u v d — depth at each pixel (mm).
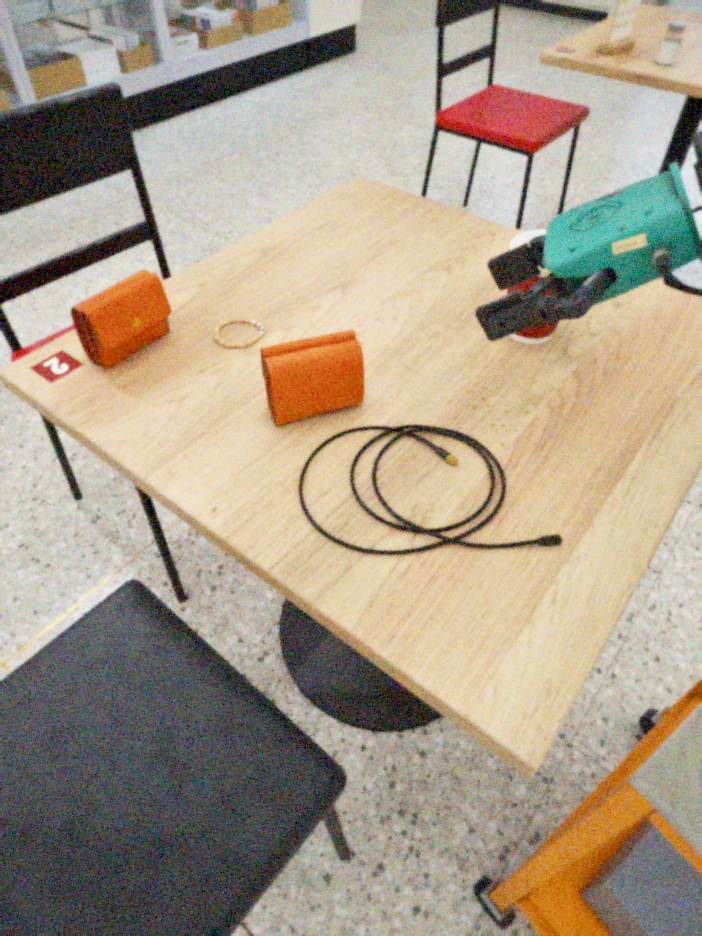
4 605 1332
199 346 752
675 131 1801
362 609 514
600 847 850
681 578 1395
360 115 3326
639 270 444
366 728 1159
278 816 645
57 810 647
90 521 1486
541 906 804
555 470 621
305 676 1218
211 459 626
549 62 1609
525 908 817
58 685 736
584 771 1119
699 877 742
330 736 1156
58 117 1037
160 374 715
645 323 793
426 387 705
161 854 621
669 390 705
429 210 998
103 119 1094
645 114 3379
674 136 1808
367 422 665
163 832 634
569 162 2226
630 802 481
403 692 1194
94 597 1348
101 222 2492
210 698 727
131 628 787
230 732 702
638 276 448
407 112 3364
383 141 3087
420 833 1050
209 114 3314
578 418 673
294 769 676
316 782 667
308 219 974
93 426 657
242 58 3426
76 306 668
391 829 1054
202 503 588
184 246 2370
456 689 469
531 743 444
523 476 615
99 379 708
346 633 506
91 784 664
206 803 653
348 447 640
